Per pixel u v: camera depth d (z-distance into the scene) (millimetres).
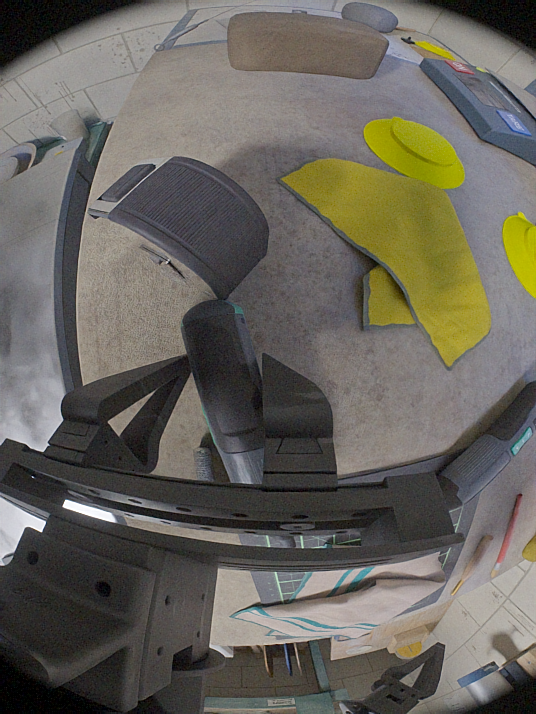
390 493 56
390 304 159
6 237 158
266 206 151
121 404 85
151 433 105
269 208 151
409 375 167
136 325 149
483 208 167
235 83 136
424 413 170
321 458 65
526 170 173
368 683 477
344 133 151
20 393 173
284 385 90
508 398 179
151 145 138
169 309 150
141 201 73
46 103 272
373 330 163
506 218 169
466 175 164
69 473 57
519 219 167
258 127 145
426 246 155
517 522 198
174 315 151
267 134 146
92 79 264
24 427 175
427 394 169
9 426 173
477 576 202
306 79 142
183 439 156
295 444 70
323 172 147
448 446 175
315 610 152
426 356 168
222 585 166
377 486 61
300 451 68
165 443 155
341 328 161
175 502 55
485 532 191
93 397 75
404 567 161
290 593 169
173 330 151
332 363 161
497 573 194
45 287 170
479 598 405
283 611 157
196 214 80
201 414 156
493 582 387
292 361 159
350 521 70
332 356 161
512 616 249
